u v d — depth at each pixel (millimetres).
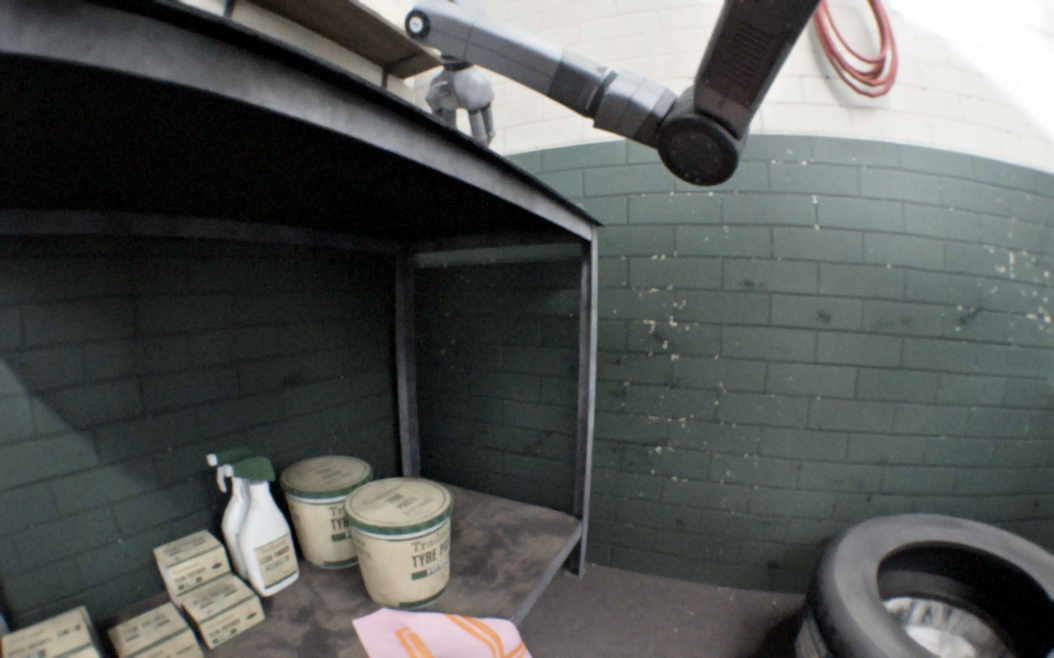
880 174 648
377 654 524
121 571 487
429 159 388
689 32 793
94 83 159
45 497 372
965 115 500
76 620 278
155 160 329
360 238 1018
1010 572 366
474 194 655
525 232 1001
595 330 946
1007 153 454
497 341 1129
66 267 416
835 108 671
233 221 689
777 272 795
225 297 729
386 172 515
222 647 460
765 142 765
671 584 947
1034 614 267
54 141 201
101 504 474
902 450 682
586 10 897
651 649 724
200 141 317
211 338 705
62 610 352
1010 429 524
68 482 419
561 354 1050
